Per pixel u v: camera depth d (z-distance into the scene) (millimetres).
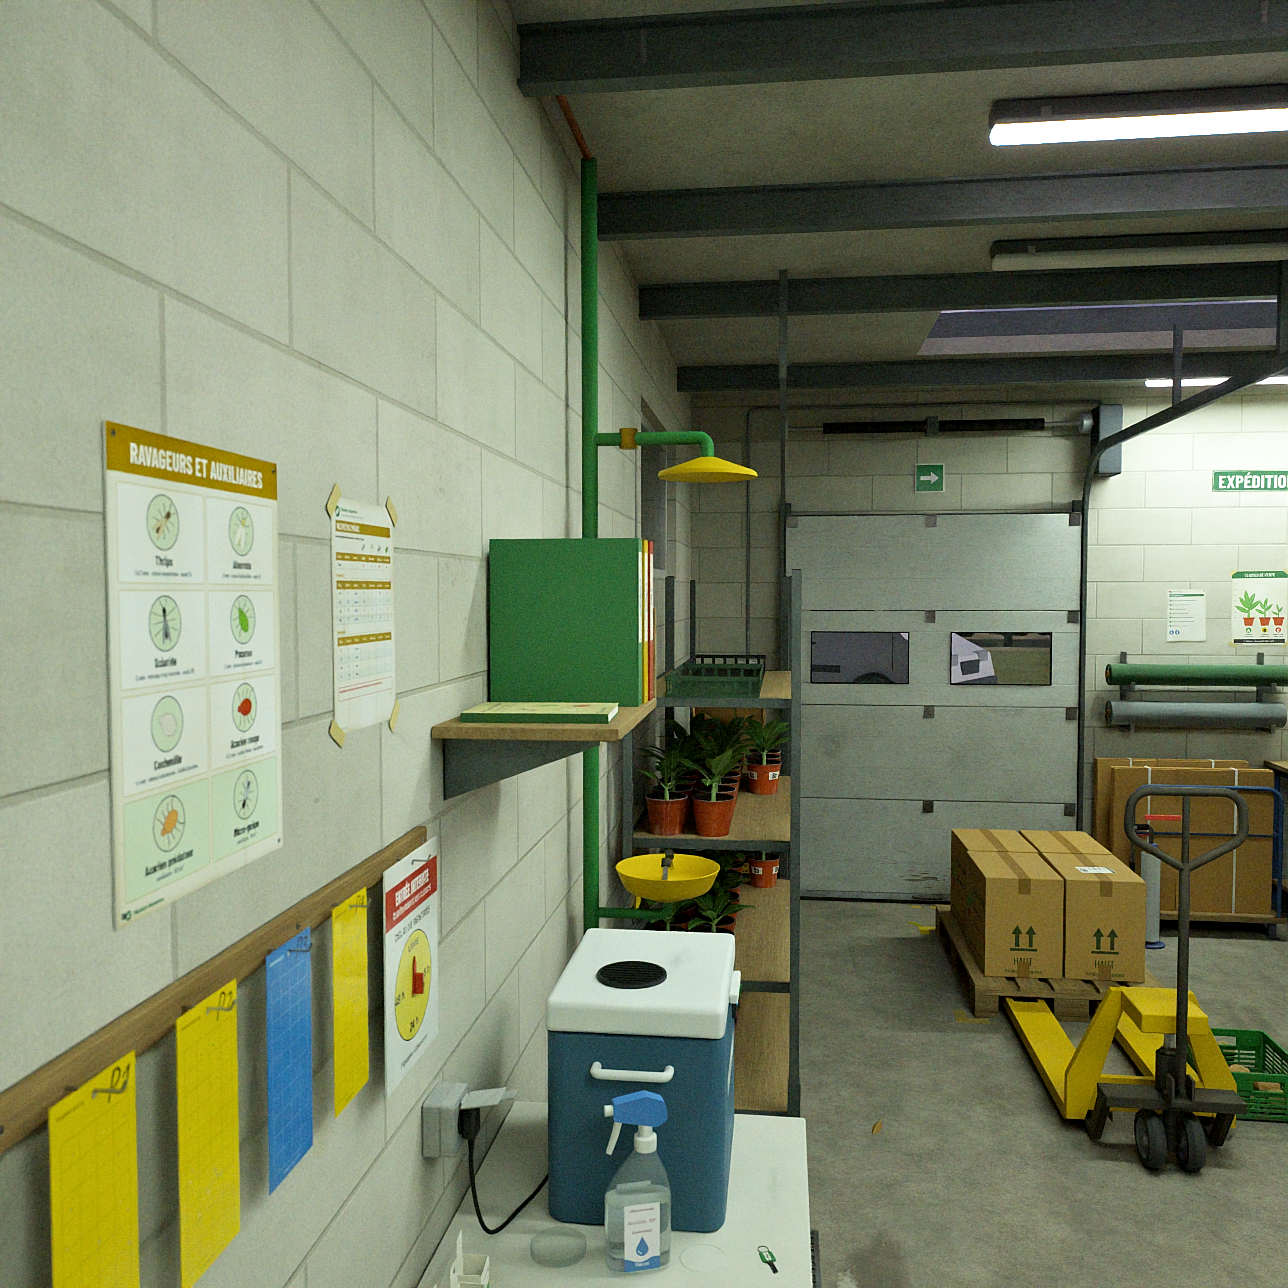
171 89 970
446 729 1686
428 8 1666
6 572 767
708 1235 1755
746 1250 1715
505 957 2158
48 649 811
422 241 1643
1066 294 3913
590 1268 1669
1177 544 6123
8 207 767
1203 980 5068
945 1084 3996
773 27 2176
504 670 2001
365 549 1422
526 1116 2153
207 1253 970
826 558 6280
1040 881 4674
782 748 4815
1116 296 3892
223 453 1055
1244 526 6074
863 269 3888
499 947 2112
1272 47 2075
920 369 5429
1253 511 6065
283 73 1186
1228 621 6107
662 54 2205
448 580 1778
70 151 833
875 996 4865
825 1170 3402
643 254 3713
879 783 6300
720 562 6448
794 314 4052
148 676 933
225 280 1065
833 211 3089
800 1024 4550
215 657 1042
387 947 1409
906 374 5439
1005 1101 3863
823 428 6239
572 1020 1770
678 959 1975
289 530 1205
